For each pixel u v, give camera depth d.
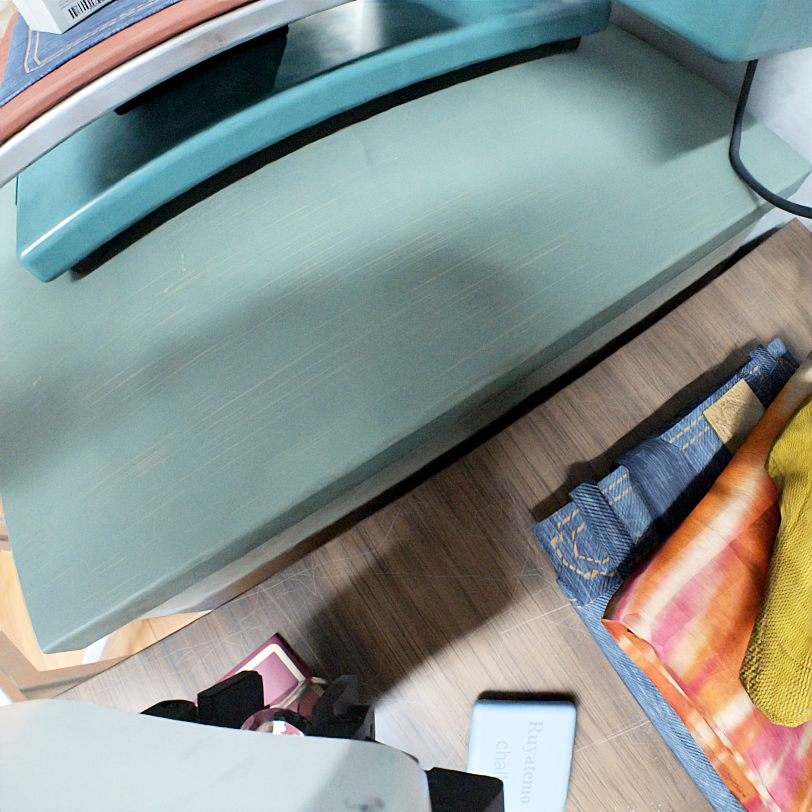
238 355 0.174
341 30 0.201
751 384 0.166
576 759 0.144
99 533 0.150
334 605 0.174
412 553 0.180
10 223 0.229
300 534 0.226
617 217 0.188
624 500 0.155
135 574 0.144
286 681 0.162
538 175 0.200
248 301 0.183
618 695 0.152
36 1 0.112
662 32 0.253
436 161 0.207
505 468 0.191
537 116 0.219
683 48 0.249
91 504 0.154
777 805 0.084
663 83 0.233
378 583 0.177
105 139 0.183
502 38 0.209
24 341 0.188
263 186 0.209
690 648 0.108
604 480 0.158
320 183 0.207
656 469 0.156
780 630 0.086
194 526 0.150
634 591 0.124
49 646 0.134
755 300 0.214
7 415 0.173
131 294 0.191
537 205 0.193
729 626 0.108
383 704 0.158
